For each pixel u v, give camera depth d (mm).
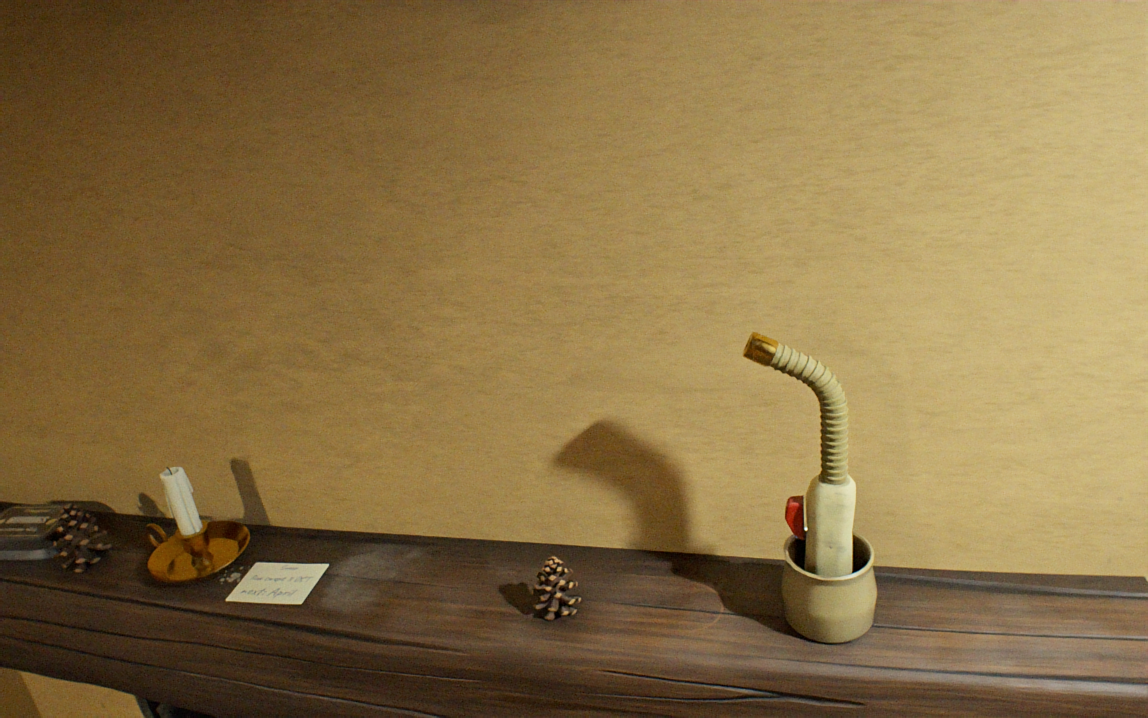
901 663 648
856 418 705
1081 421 657
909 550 743
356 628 770
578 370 756
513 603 768
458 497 851
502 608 763
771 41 605
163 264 828
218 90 735
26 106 796
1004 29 563
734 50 614
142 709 1167
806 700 667
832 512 649
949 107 592
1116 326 621
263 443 889
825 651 670
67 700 1211
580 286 721
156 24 724
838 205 639
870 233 641
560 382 766
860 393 695
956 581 725
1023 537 710
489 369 780
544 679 722
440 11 657
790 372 620
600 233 697
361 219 750
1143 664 608
